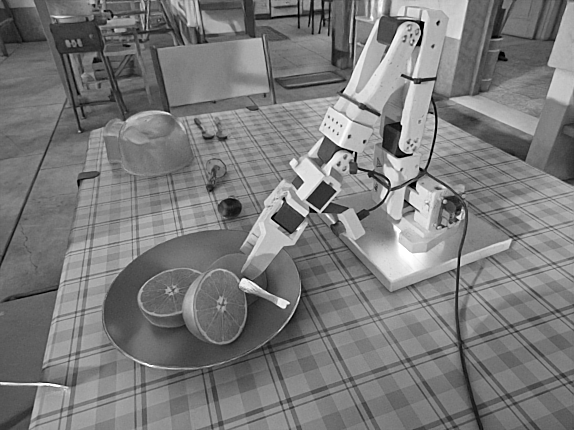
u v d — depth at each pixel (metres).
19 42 5.930
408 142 0.451
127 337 0.394
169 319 0.389
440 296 0.453
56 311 0.453
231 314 0.392
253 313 0.428
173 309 0.395
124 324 0.410
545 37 5.065
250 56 1.391
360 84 0.426
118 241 0.557
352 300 0.451
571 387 0.358
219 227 0.578
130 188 0.682
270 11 7.383
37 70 4.546
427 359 0.385
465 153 0.759
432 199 0.457
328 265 0.502
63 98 3.647
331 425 0.335
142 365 0.389
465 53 3.180
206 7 3.470
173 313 0.390
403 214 0.523
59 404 0.358
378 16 3.804
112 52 2.786
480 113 3.042
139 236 0.566
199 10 3.461
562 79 1.881
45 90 3.873
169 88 1.323
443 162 0.731
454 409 0.344
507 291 0.457
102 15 2.777
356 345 0.400
